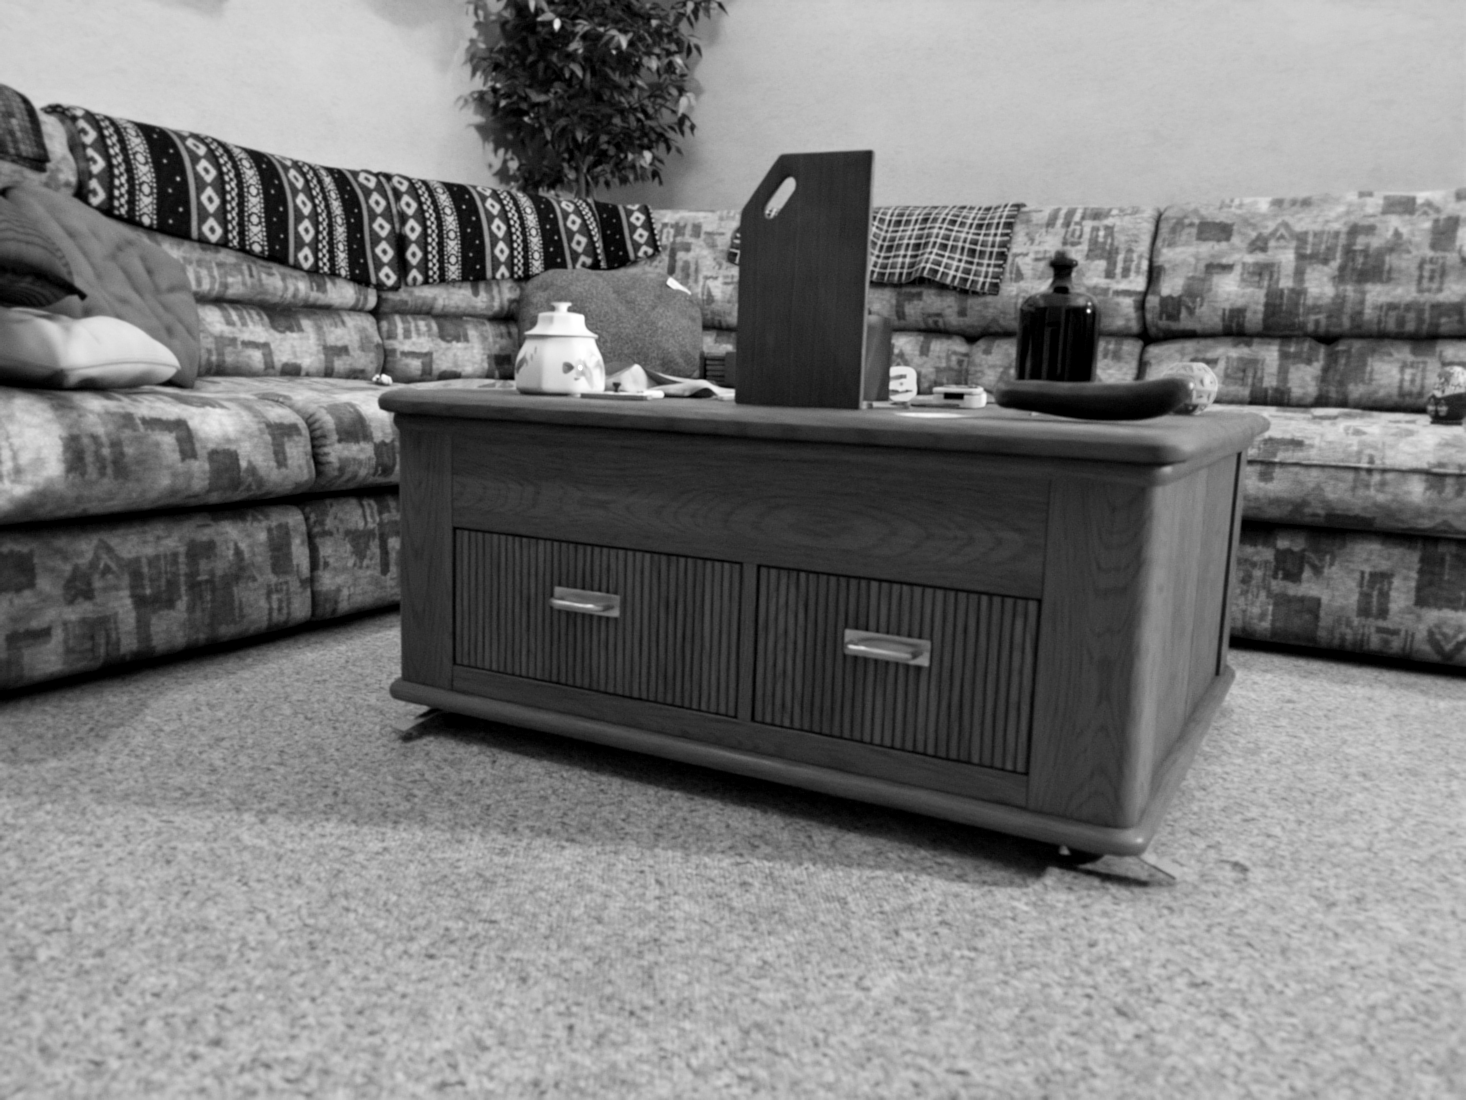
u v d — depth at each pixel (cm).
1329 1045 96.0
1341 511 217.1
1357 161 312.7
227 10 297.4
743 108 393.3
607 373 177.4
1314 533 225.4
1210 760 165.4
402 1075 87.4
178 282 232.7
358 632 222.6
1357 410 265.9
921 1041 93.9
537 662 154.5
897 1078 89.0
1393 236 268.7
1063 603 120.7
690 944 107.9
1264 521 332.9
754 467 135.8
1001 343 311.7
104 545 180.6
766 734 139.2
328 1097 84.7
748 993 100.0
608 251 339.9
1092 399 127.7
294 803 138.4
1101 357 298.6
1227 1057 93.6
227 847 125.8
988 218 314.5
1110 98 339.2
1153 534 116.6
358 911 112.4
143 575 185.7
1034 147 350.5
